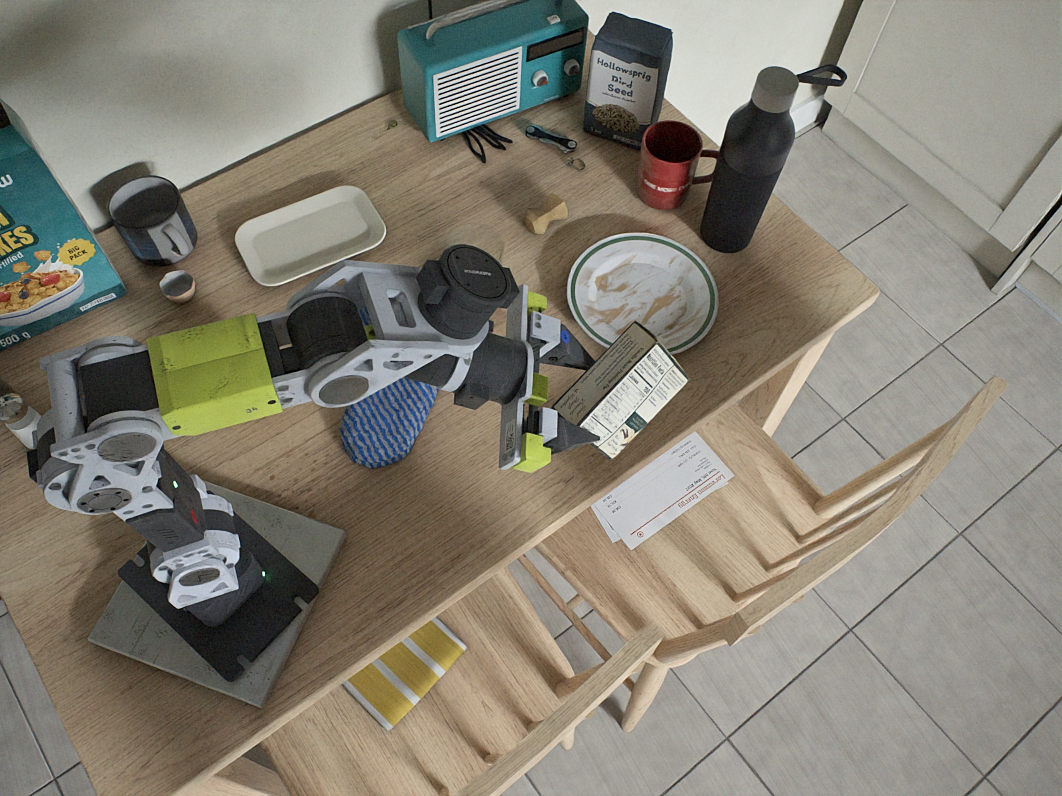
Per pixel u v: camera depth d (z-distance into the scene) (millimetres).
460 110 1250
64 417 587
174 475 750
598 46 1179
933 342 2059
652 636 828
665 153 1250
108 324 1124
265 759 1577
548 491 1035
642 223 1234
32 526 992
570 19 1228
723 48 1864
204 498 828
